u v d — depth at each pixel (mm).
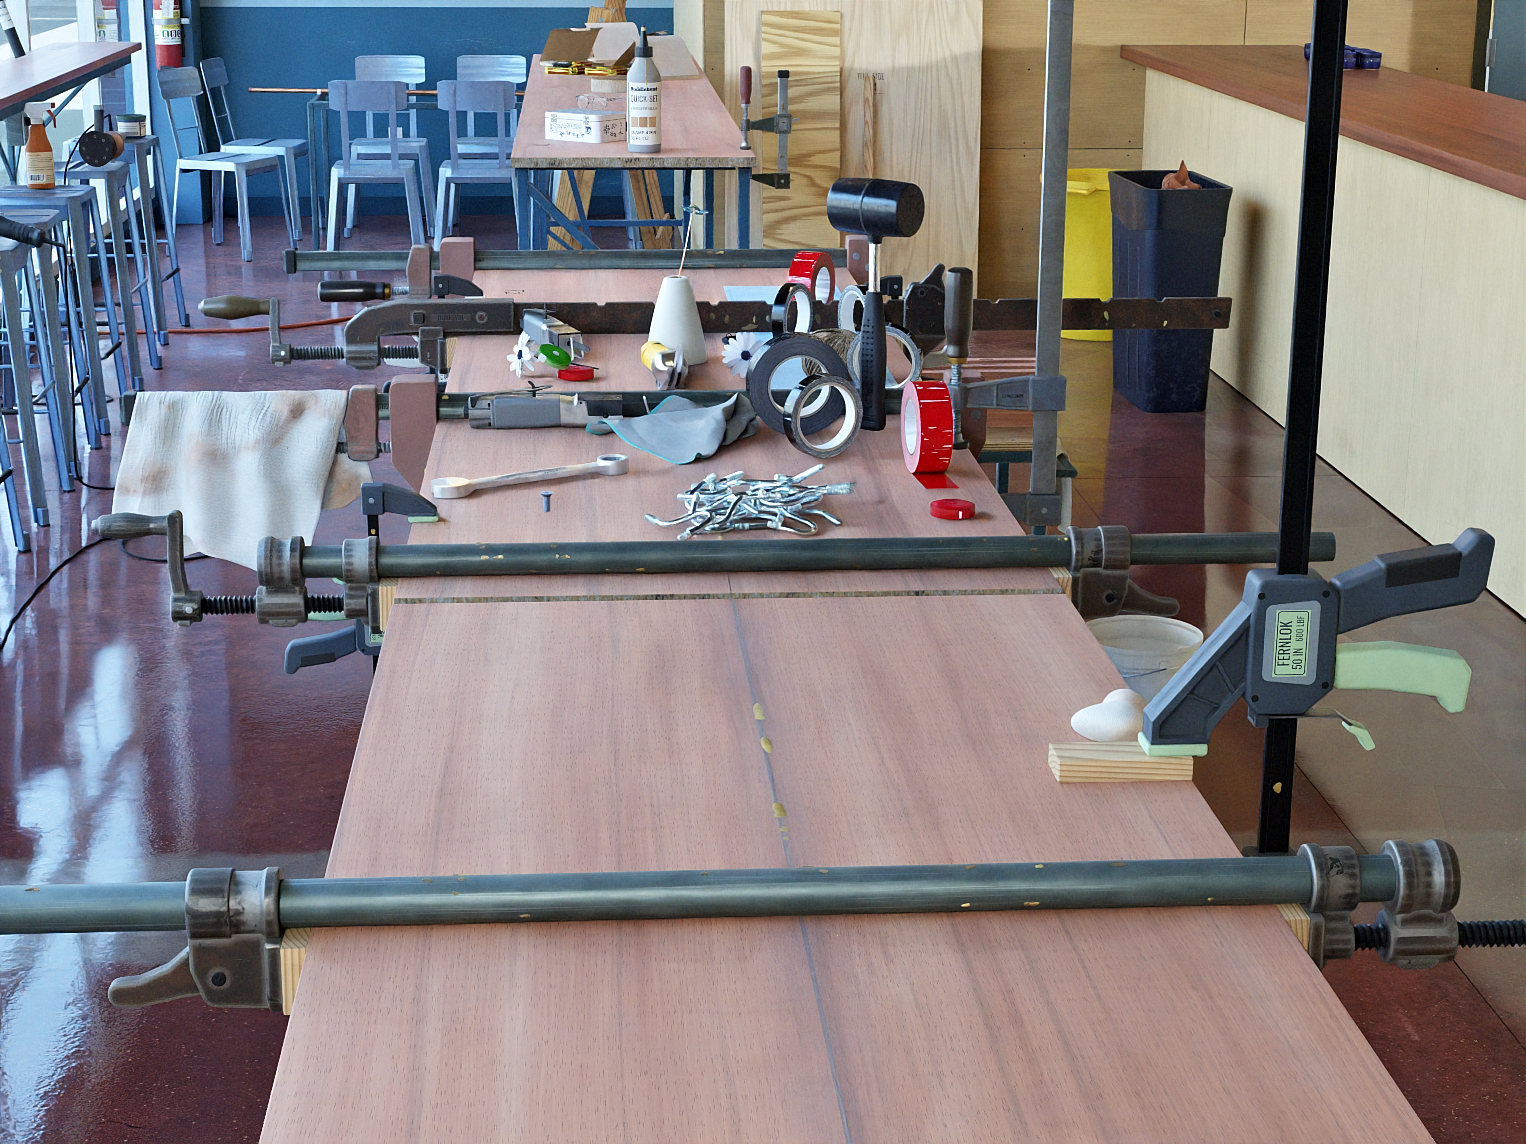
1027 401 3179
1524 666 5821
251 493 3311
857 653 2350
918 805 1971
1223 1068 1542
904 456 3082
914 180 10122
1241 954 1704
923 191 10134
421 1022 1596
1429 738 5334
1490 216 6374
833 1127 1467
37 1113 3698
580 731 2134
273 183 13080
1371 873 1775
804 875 1750
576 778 2024
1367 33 10241
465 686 2249
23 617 6124
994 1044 1571
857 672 2295
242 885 1716
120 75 12588
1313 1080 1527
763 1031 1587
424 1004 1621
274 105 12973
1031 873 1760
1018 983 1657
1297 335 1954
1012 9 10109
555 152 6429
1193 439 8115
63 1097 3747
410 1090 1508
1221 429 8262
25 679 5660
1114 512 7189
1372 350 7341
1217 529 7011
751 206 10095
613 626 2429
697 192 10639
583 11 12961
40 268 7368
